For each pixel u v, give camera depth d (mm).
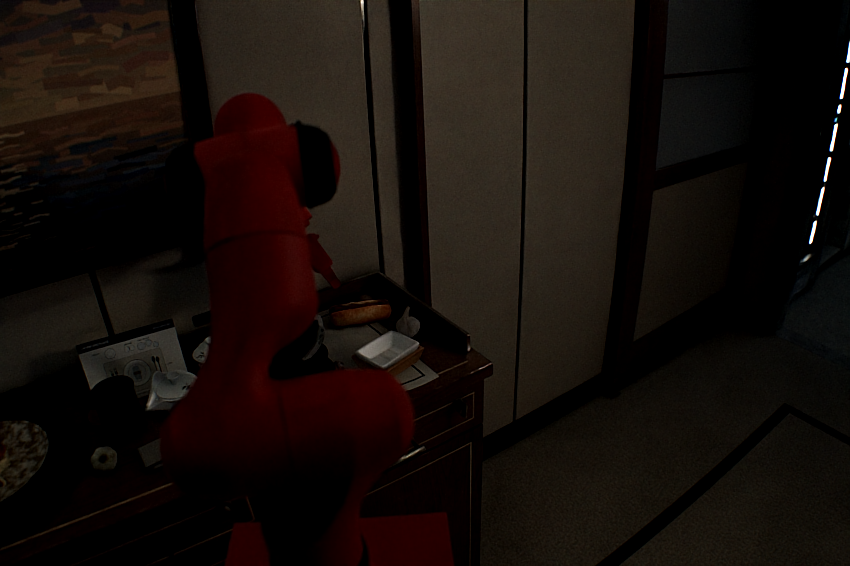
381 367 1165
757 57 2268
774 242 2687
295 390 543
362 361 1200
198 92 1108
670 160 2126
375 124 1409
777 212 2629
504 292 1893
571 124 1797
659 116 1968
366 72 1351
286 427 518
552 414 2323
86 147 1031
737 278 2837
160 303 1253
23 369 1112
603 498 1958
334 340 1343
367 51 1332
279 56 1210
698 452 2120
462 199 1652
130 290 1201
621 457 2135
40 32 909
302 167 673
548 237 1921
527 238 1864
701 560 1679
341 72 1307
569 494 1988
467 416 1284
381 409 545
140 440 1035
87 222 1081
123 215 1121
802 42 2273
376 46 1331
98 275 1148
